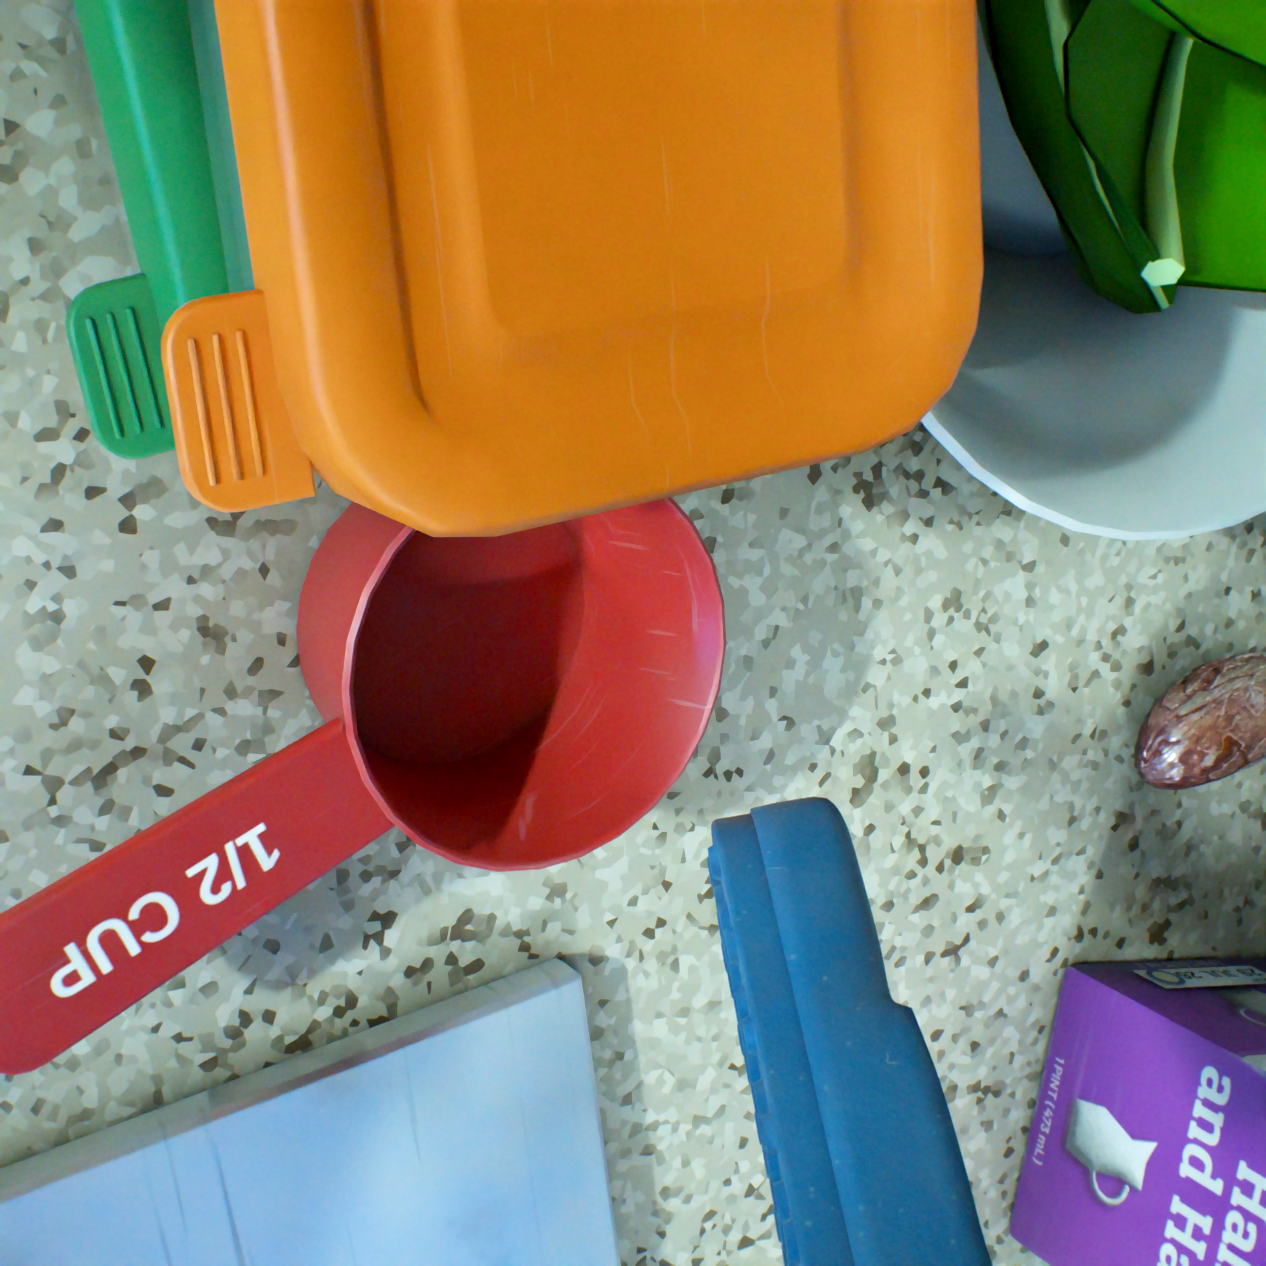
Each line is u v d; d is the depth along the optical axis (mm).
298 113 218
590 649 376
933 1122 134
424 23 225
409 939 379
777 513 400
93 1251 347
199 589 341
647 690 363
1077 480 381
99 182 317
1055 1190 470
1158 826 478
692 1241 433
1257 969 493
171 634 341
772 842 153
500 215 234
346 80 219
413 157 228
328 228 222
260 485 238
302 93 217
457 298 235
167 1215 353
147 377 284
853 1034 139
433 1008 380
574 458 245
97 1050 351
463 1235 387
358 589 315
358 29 220
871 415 267
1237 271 382
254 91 220
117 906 304
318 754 316
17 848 335
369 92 223
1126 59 371
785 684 411
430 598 361
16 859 336
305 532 349
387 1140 373
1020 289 404
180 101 266
